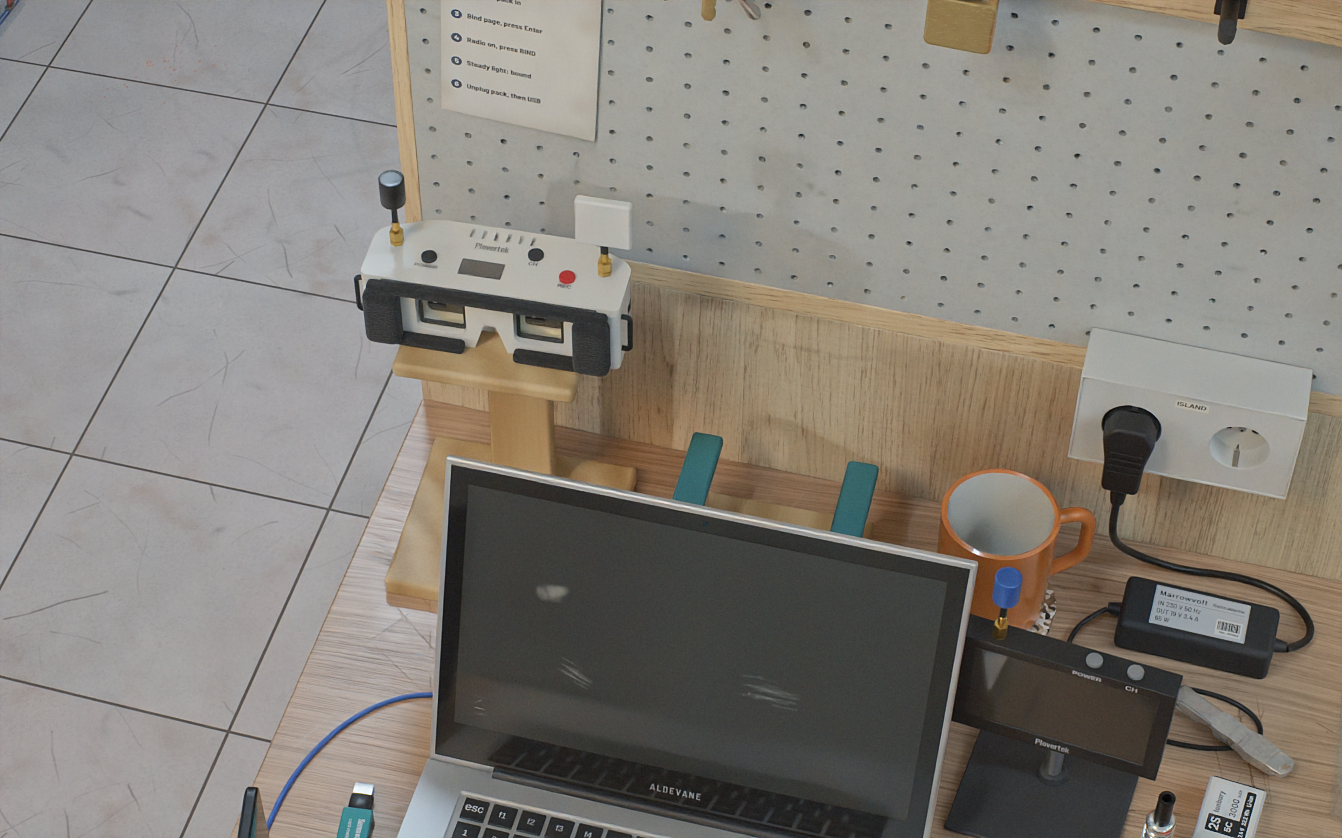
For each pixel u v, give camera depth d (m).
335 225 3.136
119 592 2.751
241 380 2.962
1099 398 1.689
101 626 2.720
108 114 3.275
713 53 1.625
